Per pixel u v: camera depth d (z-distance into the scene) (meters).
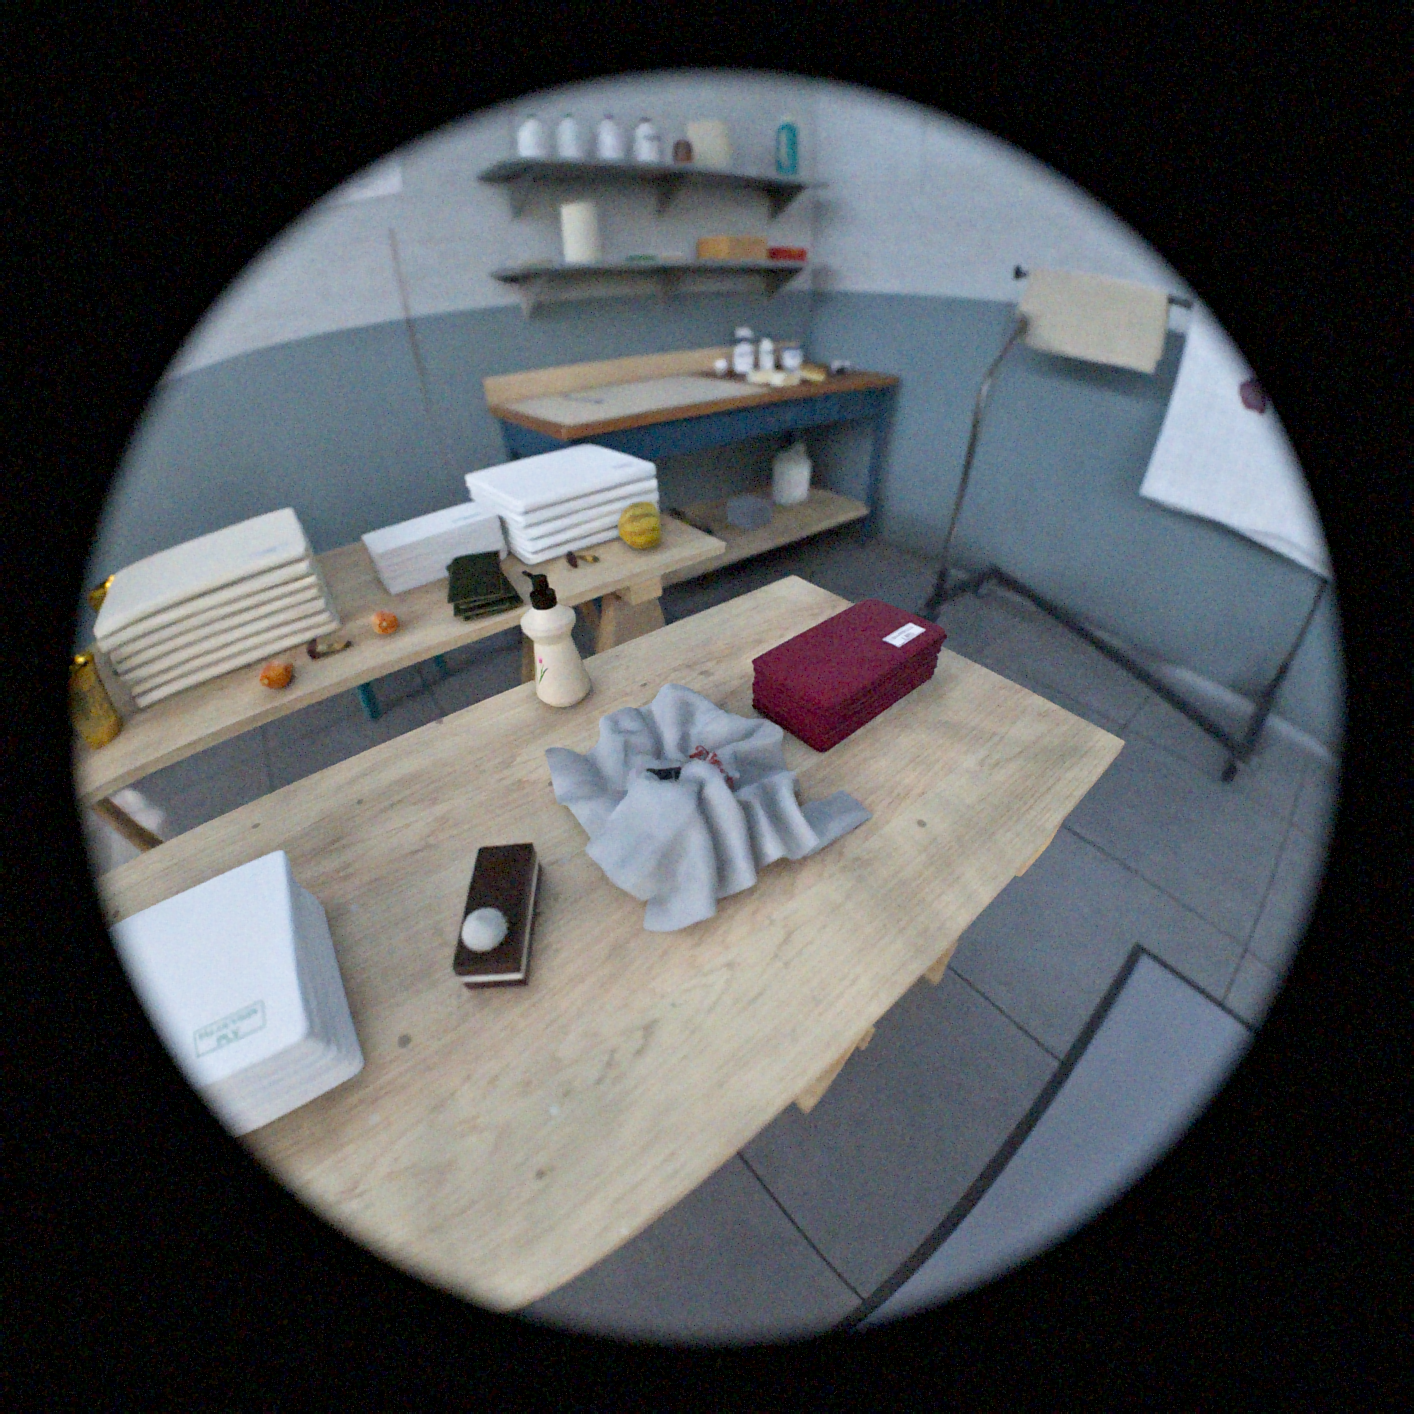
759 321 2.630
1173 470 1.527
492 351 1.995
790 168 2.108
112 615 0.682
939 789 0.608
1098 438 1.990
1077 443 2.062
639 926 0.490
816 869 0.532
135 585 0.756
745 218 2.301
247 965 0.360
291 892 0.418
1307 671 1.669
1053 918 1.276
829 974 0.452
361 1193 0.320
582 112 1.682
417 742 0.687
